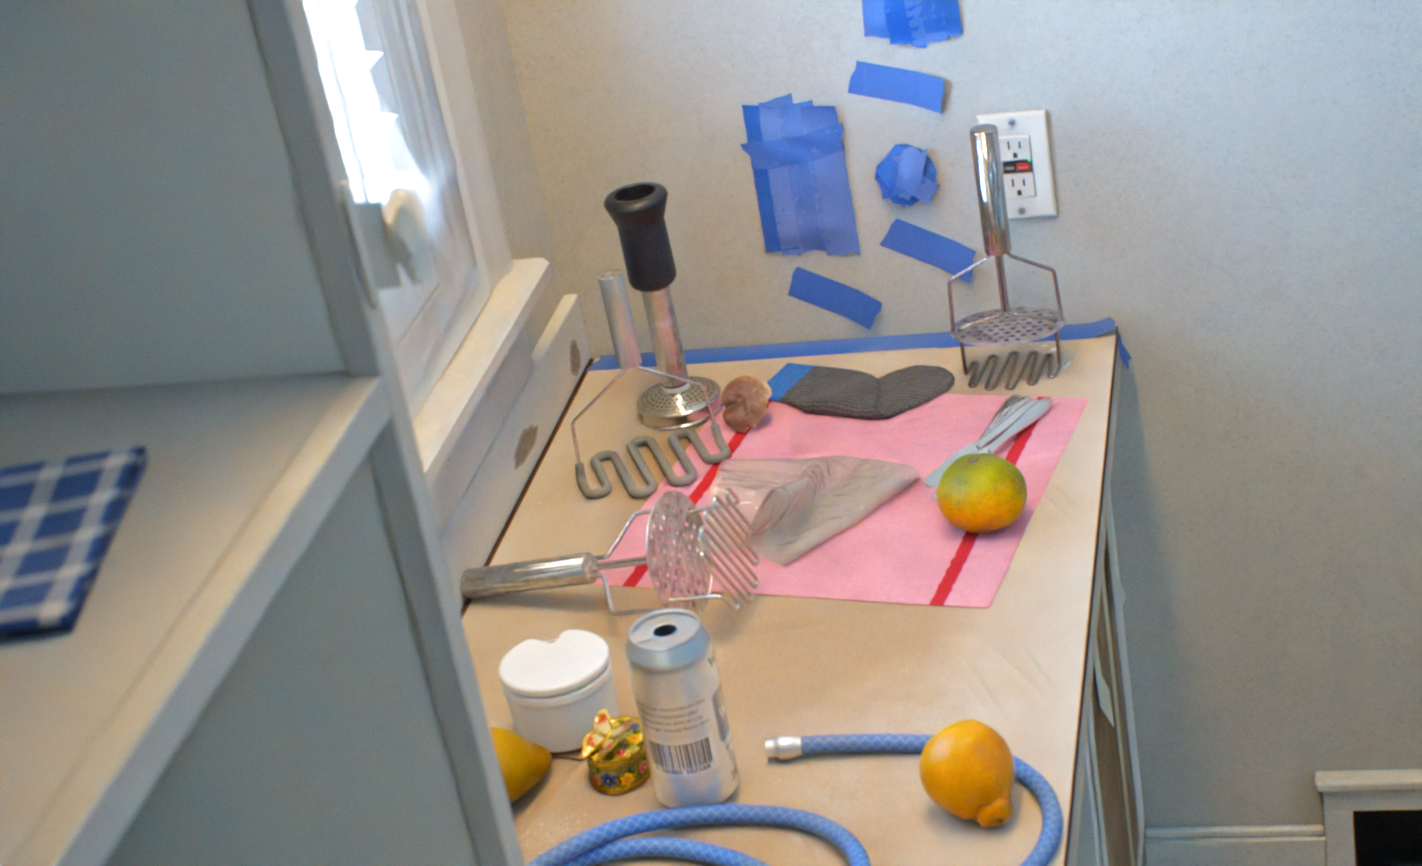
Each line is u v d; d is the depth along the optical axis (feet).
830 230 8.121
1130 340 8.155
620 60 8.006
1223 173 7.802
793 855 5.824
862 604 6.788
